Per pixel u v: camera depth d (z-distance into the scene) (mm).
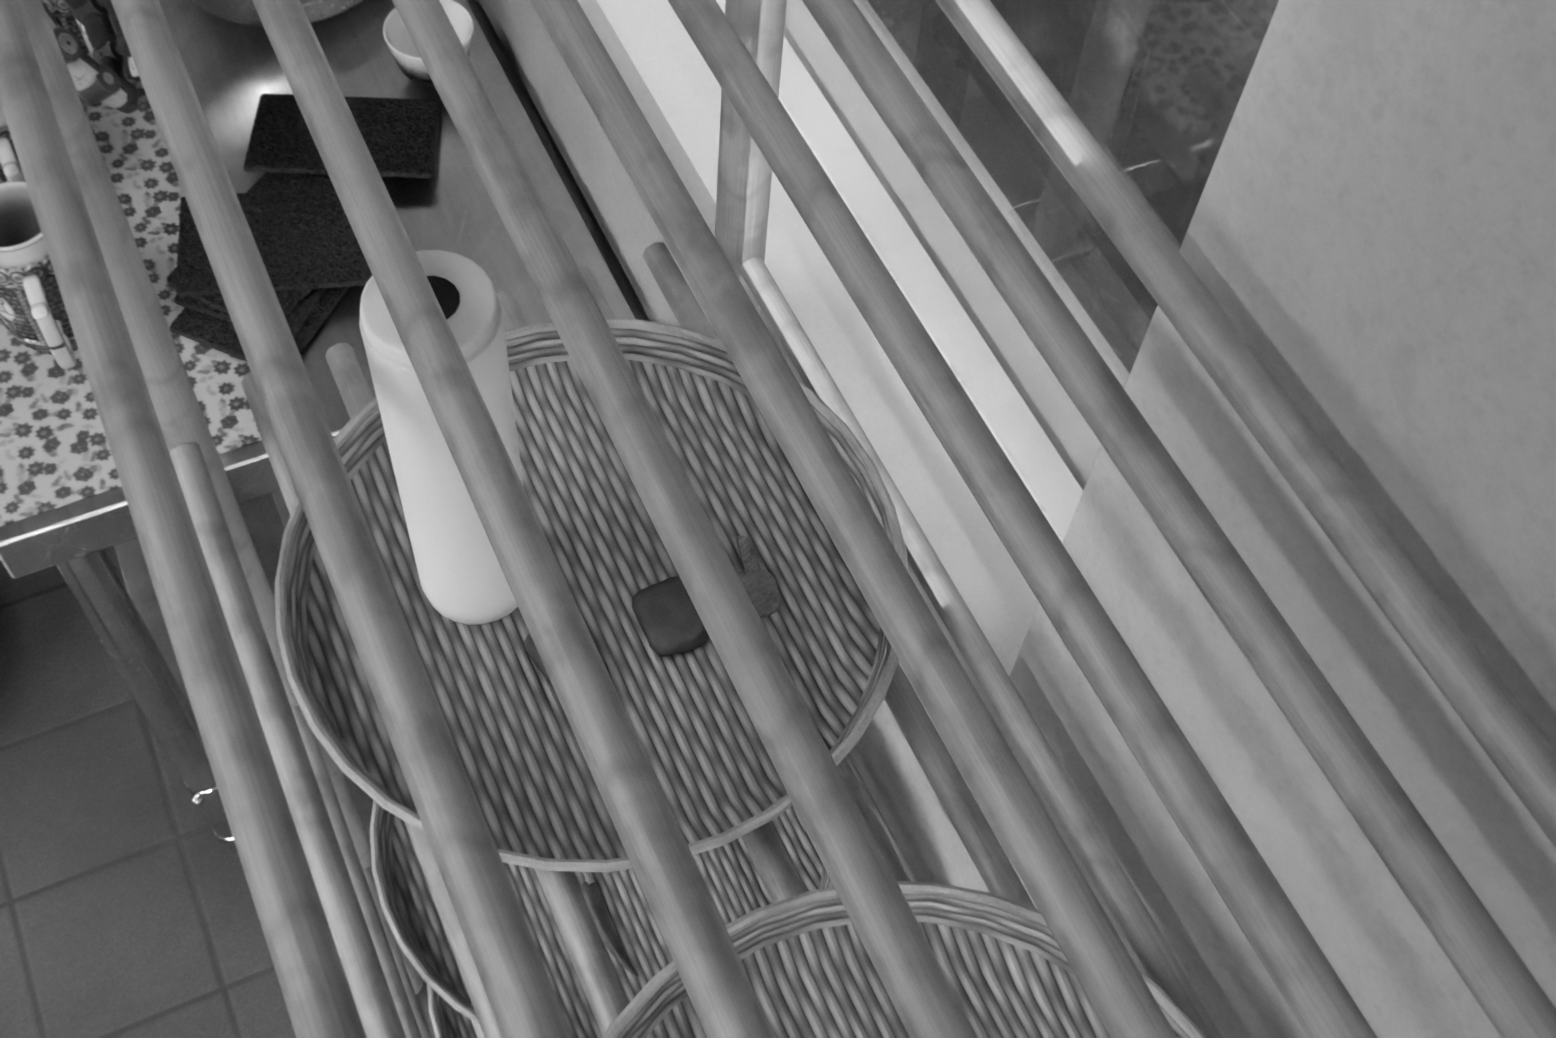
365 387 1030
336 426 1420
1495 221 519
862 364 1164
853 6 701
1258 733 761
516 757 899
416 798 515
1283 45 584
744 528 980
